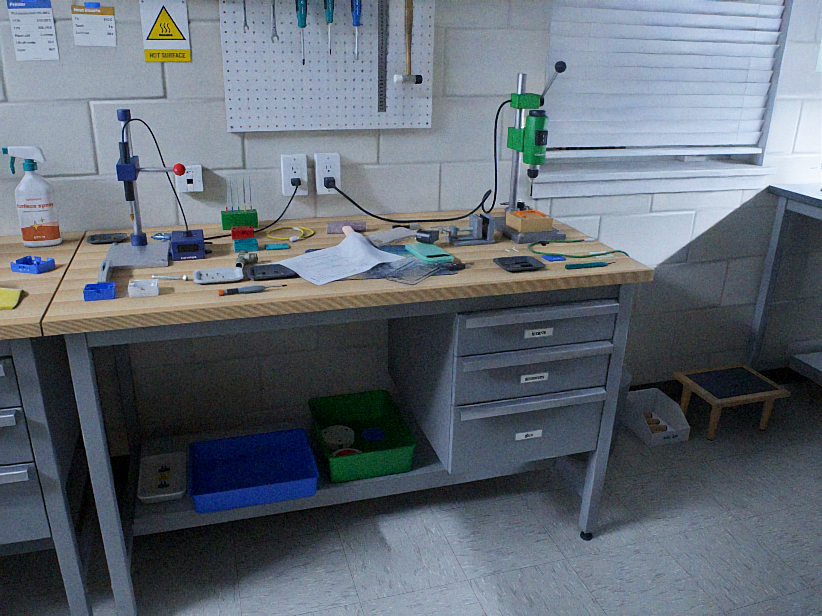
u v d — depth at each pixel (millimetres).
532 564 1944
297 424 2290
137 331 1428
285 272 1625
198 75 1889
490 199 2281
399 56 2004
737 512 2171
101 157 1892
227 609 1766
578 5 2164
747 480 2333
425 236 1813
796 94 2483
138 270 1629
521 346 1716
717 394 2521
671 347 2749
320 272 1630
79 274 1595
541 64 2163
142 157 1923
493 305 1656
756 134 2525
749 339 2805
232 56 1874
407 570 1915
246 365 2243
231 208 2047
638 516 2149
